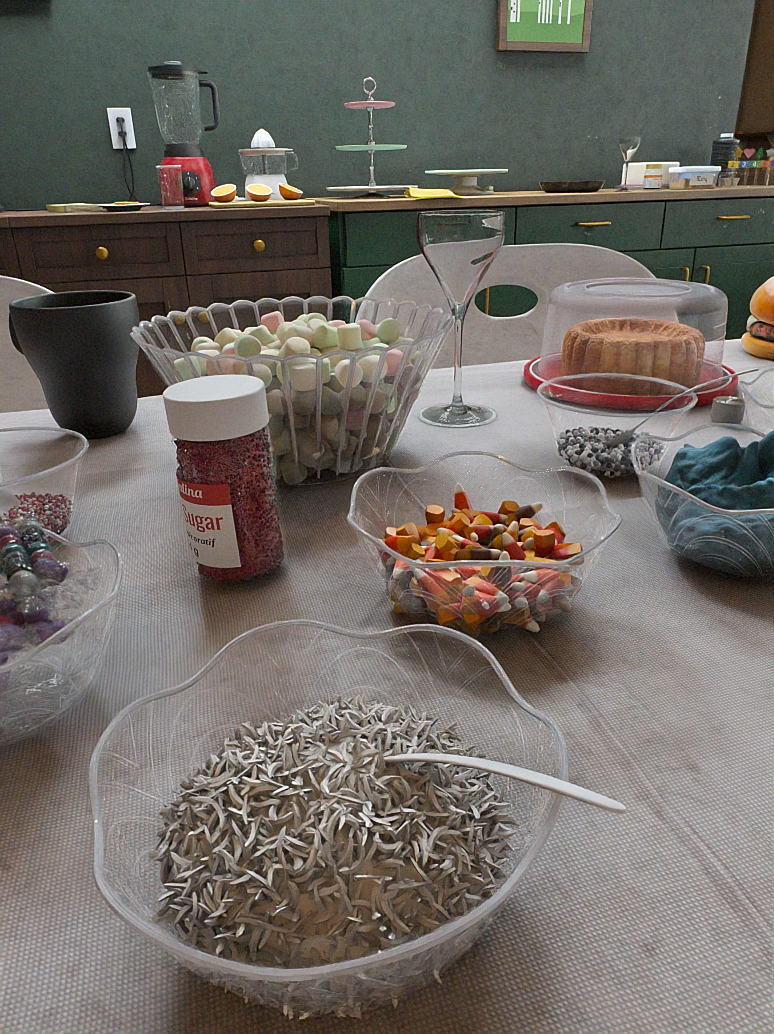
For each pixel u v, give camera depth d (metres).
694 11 2.790
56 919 0.216
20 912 0.218
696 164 3.039
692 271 2.724
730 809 0.244
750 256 2.772
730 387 0.671
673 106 2.912
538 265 0.995
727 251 2.732
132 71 2.326
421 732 0.223
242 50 2.394
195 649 0.336
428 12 2.516
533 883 0.220
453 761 0.190
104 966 0.202
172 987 0.197
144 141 2.411
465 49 2.597
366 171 2.657
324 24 2.436
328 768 0.201
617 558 0.408
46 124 2.312
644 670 0.317
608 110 2.839
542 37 2.642
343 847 0.180
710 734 0.280
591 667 0.315
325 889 0.175
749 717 0.288
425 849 0.182
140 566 0.411
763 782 0.258
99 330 0.561
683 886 0.218
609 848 0.231
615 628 0.346
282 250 2.280
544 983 0.193
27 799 0.258
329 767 0.201
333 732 0.216
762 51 4.750
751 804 0.249
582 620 0.353
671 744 0.272
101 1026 0.188
